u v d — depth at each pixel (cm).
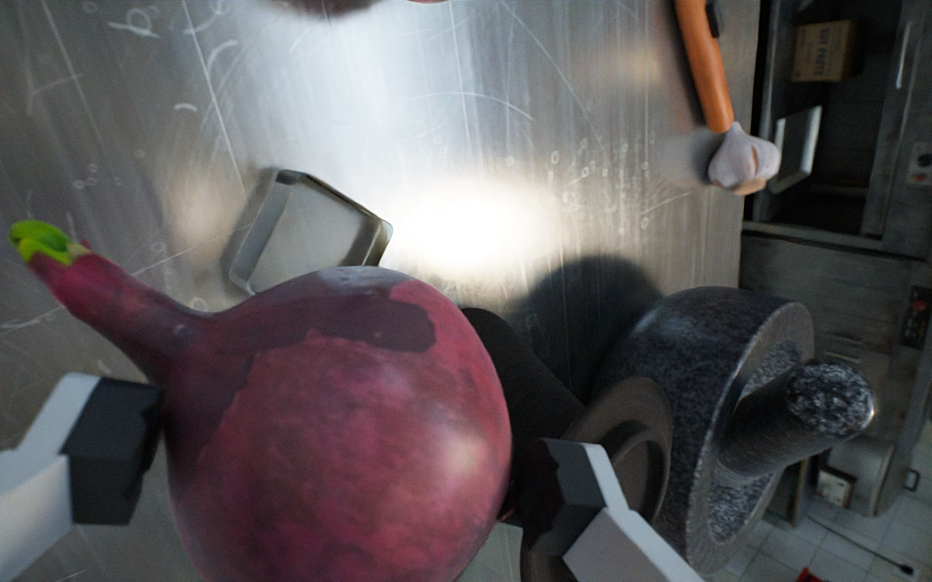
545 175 32.8
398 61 24.3
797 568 257.5
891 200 188.3
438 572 9.3
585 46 32.5
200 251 20.5
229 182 20.6
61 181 17.2
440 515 8.9
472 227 29.7
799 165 242.5
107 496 8.5
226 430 8.6
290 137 21.8
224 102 19.9
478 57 27.3
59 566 19.7
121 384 9.0
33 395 18.0
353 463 8.2
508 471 11.0
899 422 215.6
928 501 277.4
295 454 8.2
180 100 18.9
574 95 32.9
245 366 9.0
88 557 20.3
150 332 9.7
